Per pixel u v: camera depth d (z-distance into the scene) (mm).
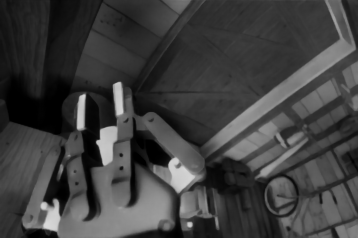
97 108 141
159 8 835
